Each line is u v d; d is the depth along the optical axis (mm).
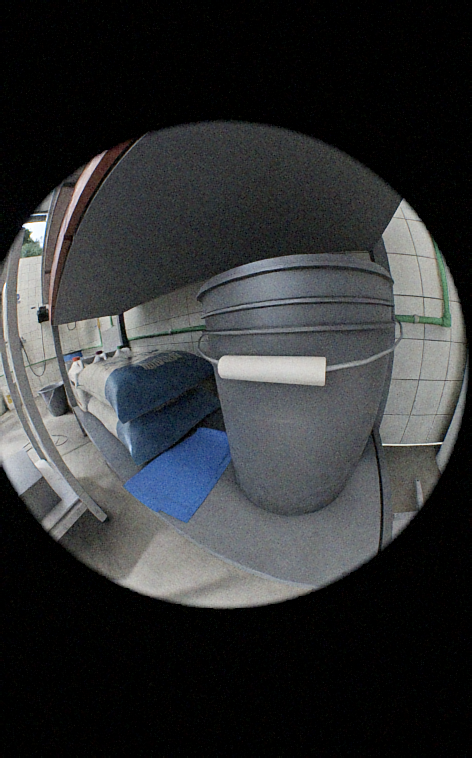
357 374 127
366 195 99
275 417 163
